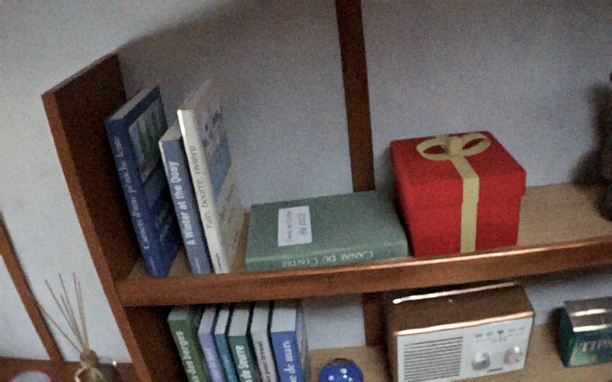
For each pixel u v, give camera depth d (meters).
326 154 0.730
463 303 0.755
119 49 0.671
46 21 0.652
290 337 0.681
